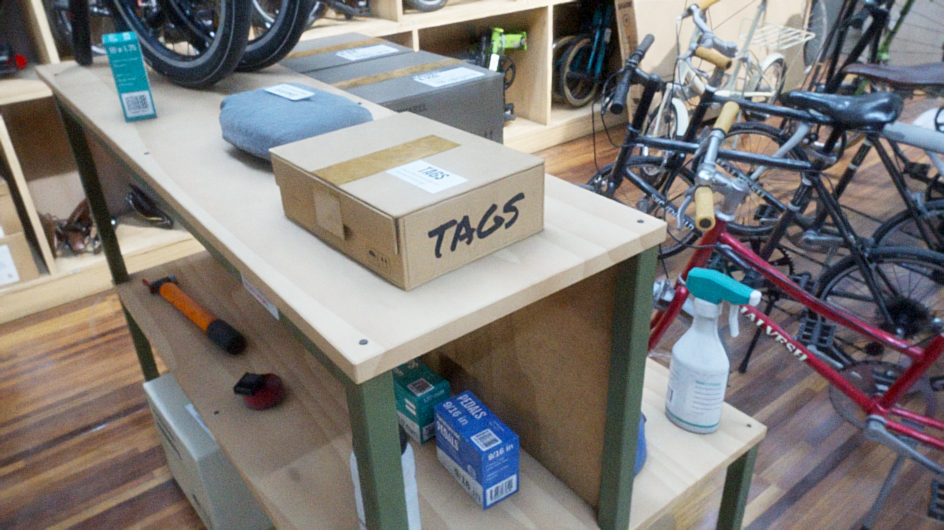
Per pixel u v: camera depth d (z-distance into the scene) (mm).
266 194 815
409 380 1077
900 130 2427
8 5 2521
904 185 2147
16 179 2392
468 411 993
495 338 1025
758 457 1855
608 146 3879
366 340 555
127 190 2998
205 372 1257
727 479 1148
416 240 605
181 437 1380
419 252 612
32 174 2761
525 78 3833
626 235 697
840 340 2127
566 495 987
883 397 1554
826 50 4283
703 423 1069
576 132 3985
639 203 2646
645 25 3682
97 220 1463
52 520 1753
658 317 1804
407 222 591
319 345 582
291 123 837
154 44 1233
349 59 1410
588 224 721
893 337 1477
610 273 787
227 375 1247
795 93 1781
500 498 978
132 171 999
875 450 1864
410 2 3130
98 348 2383
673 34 3814
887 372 2052
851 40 5801
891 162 2127
